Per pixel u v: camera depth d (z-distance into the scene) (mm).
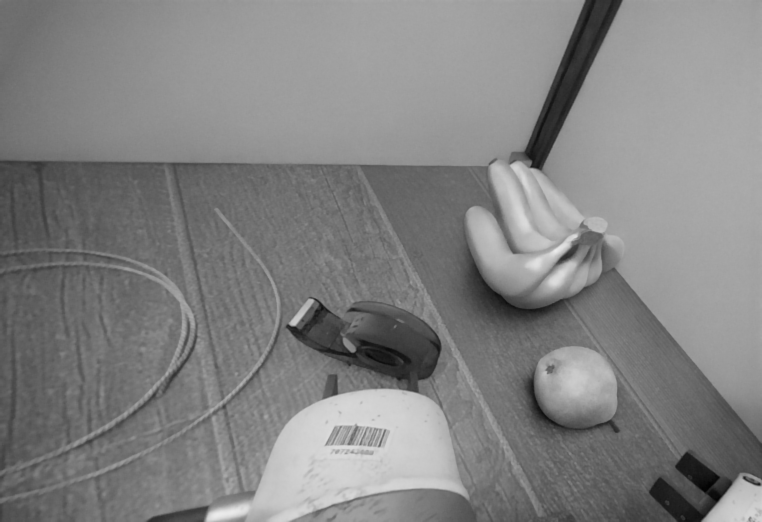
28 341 151
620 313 350
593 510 212
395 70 262
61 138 196
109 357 159
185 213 218
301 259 233
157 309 179
